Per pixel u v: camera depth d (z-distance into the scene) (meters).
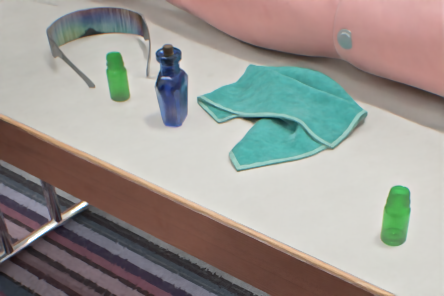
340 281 0.593
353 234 0.624
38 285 1.678
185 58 0.869
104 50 0.888
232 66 0.853
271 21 0.810
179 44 0.897
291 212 0.648
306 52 0.822
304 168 0.697
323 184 0.678
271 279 0.654
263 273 0.656
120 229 1.823
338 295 0.605
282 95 0.757
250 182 0.682
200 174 0.693
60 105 0.793
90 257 1.747
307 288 0.630
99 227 1.831
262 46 0.861
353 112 0.743
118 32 0.919
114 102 0.795
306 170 0.695
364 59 0.761
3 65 0.864
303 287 0.632
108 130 0.753
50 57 0.877
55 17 0.962
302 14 0.782
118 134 0.747
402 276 0.584
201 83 0.824
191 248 0.704
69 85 0.825
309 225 0.634
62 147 0.737
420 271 0.588
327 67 0.847
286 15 0.793
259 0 0.805
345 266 0.594
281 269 0.637
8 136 0.791
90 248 1.772
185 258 1.739
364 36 0.743
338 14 0.756
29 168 0.810
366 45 0.747
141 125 0.760
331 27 0.777
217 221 0.649
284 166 0.700
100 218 1.857
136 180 0.690
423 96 0.794
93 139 0.741
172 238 0.714
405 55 0.724
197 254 0.703
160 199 0.683
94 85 0.811
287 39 0.815
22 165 0.815
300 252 0.608
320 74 0.781
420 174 0.687
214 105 0.777
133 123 0.763
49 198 1.748
